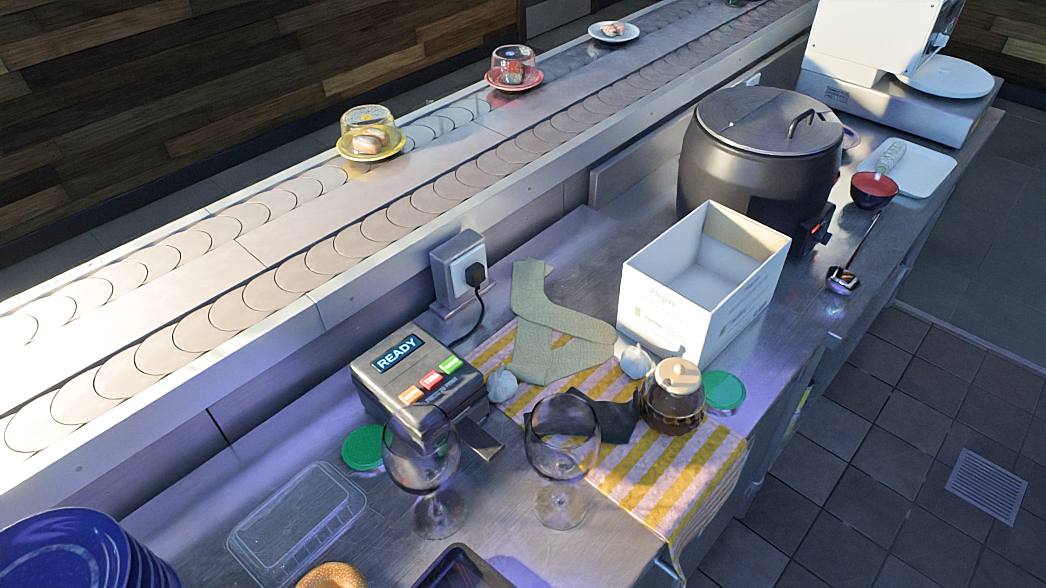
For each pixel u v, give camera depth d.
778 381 1.080
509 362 1.111
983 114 1.771
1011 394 2.148
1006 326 2.387
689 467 0.953
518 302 1.224
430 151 1.338
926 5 1.555
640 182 1.593
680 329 1.041
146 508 0.911
